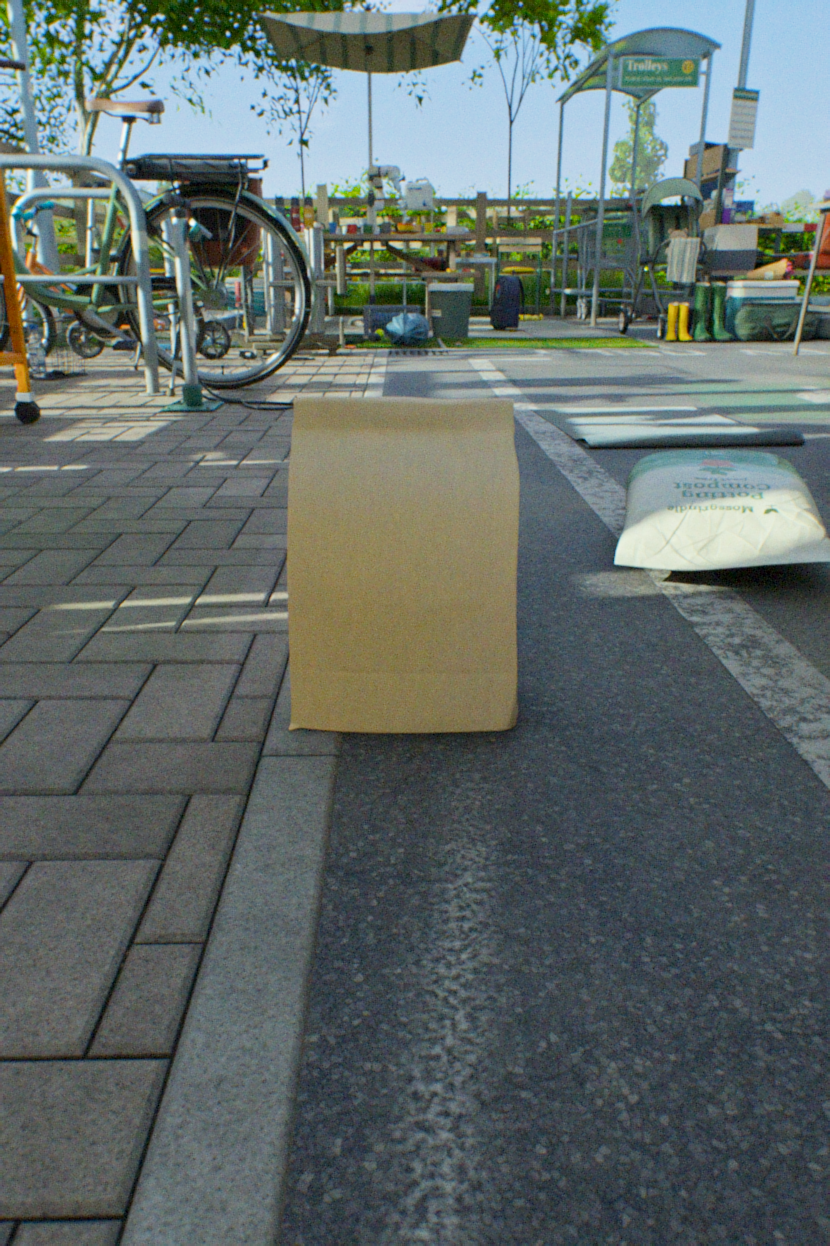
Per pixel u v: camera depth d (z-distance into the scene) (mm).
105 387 3892
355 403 912
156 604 1325
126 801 828
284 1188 484
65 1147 503
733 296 6853
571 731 953
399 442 914
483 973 623
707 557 1394
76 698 1035
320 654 932
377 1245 450
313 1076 543
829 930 666
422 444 912
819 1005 598
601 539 1652
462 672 930
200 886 713
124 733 952
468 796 834
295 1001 600
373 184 8572
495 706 942
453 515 898
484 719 946
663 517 1451
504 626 915
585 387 3918
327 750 920
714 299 6597
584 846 761
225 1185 480
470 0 11328
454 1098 529
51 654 1149
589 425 2900
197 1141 504
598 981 616
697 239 6759
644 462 1699
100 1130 512
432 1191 476
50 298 3665
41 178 6754
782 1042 569
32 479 2132
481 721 947
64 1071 550
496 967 628
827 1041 570
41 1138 508
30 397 2892
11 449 2501
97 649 1163
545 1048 563
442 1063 552
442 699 937
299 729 958
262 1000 601
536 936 658
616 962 633
